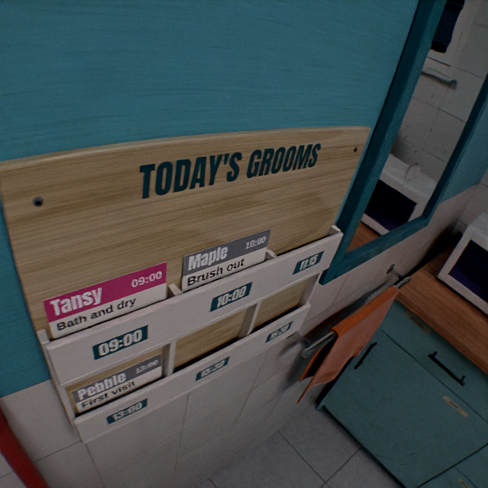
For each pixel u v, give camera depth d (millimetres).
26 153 206
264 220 409
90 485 583
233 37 256
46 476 456
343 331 755
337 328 752
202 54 249
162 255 332
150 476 775
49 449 418
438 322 1003
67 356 288
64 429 413
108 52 204
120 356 340
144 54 221
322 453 1451
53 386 351
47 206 226
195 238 349
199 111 279
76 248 263
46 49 178
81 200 242
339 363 927
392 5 346
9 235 218
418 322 1093
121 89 226
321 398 1703
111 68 212
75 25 180
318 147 393
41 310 271
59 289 273
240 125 317
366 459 1448
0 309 255
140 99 240
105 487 639
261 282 440
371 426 1351
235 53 266
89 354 307
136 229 293
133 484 737
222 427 875
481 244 1027
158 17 210
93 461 526
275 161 359
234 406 818
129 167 254
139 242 304
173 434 678
